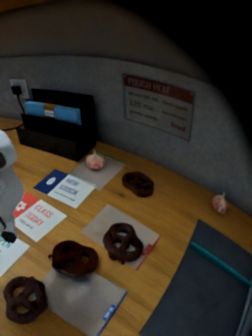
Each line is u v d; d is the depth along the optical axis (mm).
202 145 412
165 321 297
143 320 350
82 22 415
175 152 501
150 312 355
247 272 273
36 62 636
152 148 560
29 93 778
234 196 400
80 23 422
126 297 388
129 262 429
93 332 368
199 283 310
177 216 457
